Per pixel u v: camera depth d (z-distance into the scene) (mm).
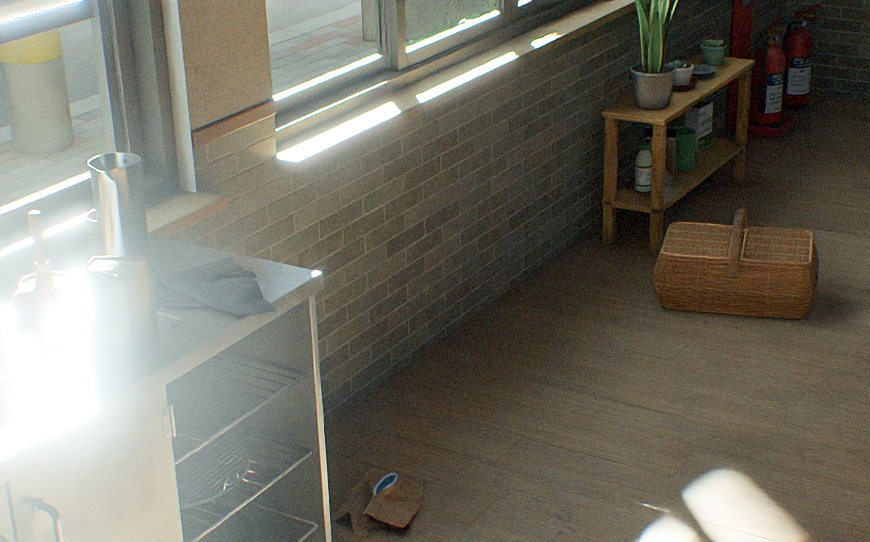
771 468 3595
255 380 2810
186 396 2933
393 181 3944
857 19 6438
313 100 3728
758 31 6323
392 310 4063
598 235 5093
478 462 3664
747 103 5442
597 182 5121
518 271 4709
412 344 4196
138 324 2333
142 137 3198
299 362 2730
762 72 6028
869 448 3673
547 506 3463
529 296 4618
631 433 3780
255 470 2903
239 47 3266
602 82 5007
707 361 4155
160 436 2358
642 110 4834
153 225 3043
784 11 6578
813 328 4338
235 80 3275
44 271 2576
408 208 4035
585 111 4929
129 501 2321
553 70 4658
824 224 5129
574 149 4907
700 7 5671
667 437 3754
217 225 3316
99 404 2197
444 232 4236
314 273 2648
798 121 6277
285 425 2811
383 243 3958
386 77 3946
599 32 4907
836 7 6470
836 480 3534
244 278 2586
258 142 3393
